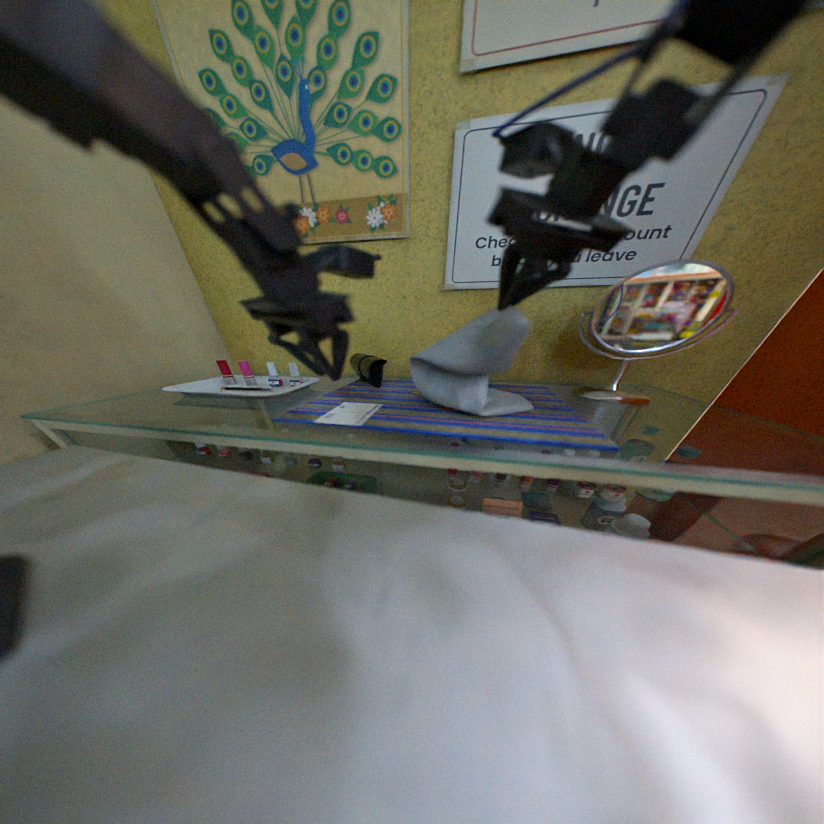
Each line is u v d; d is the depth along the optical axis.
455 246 0.490
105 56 0.108
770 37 0.125
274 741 0.092
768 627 0.127
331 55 0.383
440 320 0.579
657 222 0.420
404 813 0.078
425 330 0.598
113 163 0.467
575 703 0.101
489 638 0.123
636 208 0.415
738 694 0.104
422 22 0.354
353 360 0.591
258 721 0.097
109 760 0.088
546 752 0.090
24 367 0.399
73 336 0.445
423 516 0.203
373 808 0.079
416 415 0.361
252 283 0.611
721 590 0.145
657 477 0.231
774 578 0.152
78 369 0.456
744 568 0.158
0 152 0.357
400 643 0.121
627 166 0.168
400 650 0.118
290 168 0.469
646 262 0.451
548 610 0.135
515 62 0.356
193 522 0.196
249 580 0.151
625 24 0.323
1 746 0.091
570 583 0.149
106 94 0.112
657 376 0.561
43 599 0.140
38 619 0.131
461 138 0.407
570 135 0.193
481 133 0.400
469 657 0.116
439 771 0.086
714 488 0.226
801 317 0.437
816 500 0.214
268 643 0.121
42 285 0.406
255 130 0.448
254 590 0.145
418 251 0.510
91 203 0.447
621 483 0.243
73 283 0.438
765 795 0.081
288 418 0.349
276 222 0.179
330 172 0.461
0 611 0.128
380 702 0.102
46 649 0.118
